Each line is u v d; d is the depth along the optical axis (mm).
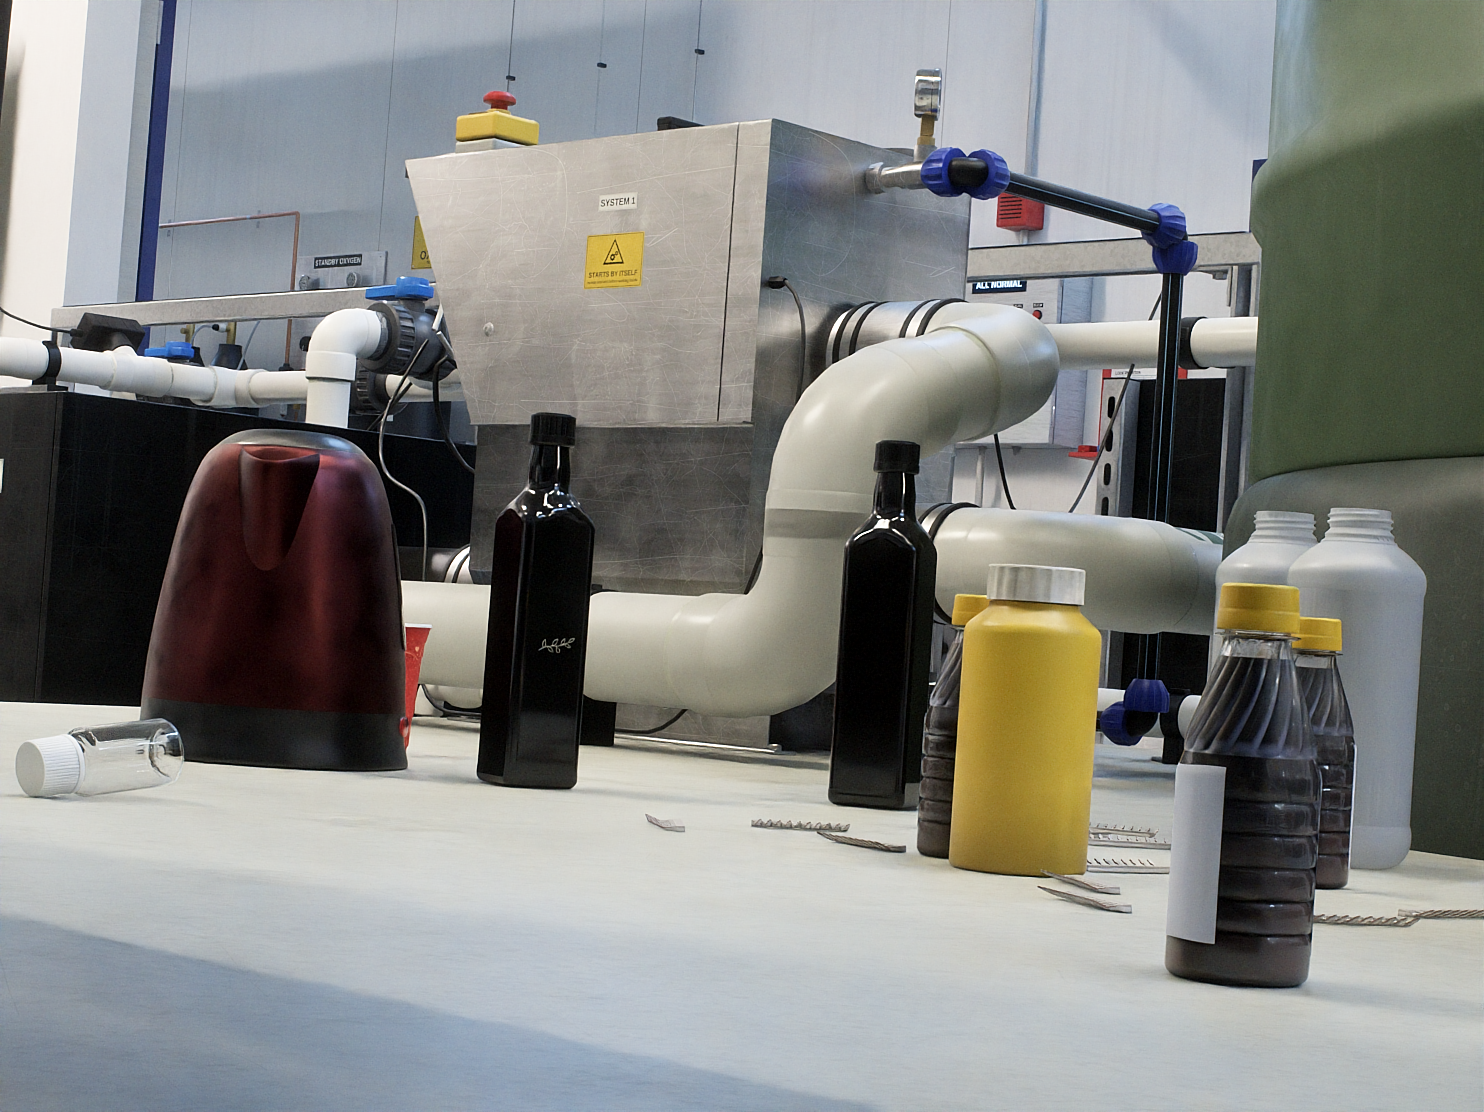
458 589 2828
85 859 1169
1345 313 2055
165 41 6211
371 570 1995
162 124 6211
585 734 2694
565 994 846
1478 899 1478
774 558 2482
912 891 1297
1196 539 2801
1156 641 3088
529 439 1937
